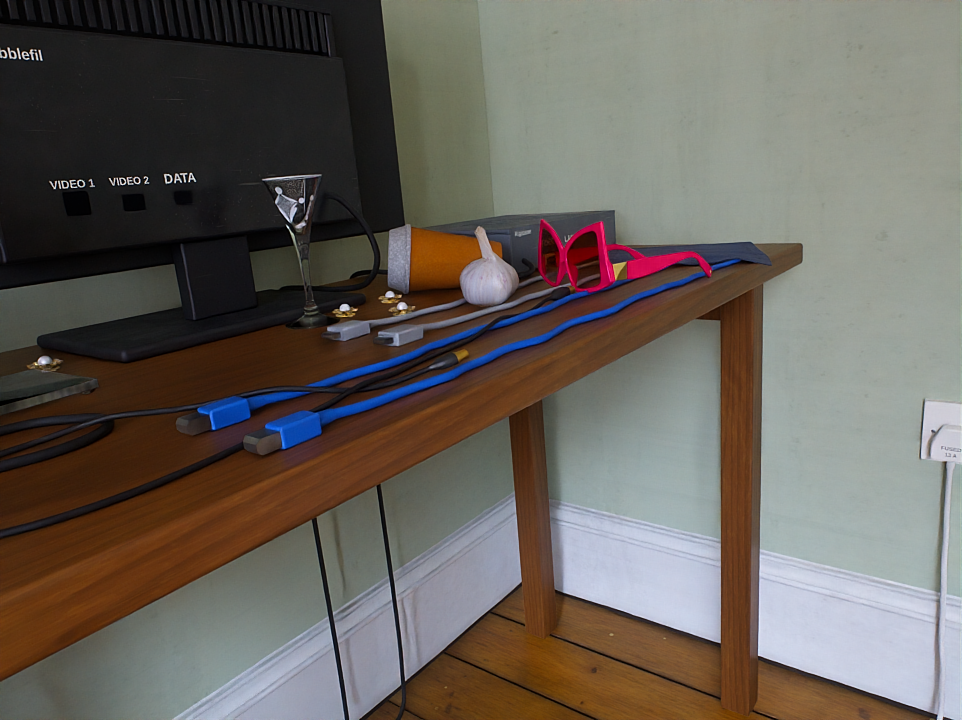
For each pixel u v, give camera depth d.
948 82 0.882
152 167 0.599
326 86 0.735
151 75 0.591
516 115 1.271
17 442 0.381
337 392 0.417
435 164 1.212
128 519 0.275
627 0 1.101
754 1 0.993
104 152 0.567
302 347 0.560
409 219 1.173
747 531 1.016
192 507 0.281
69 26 0.566
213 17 0.643
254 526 0.297
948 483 0.968
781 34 0.982
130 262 0.621
